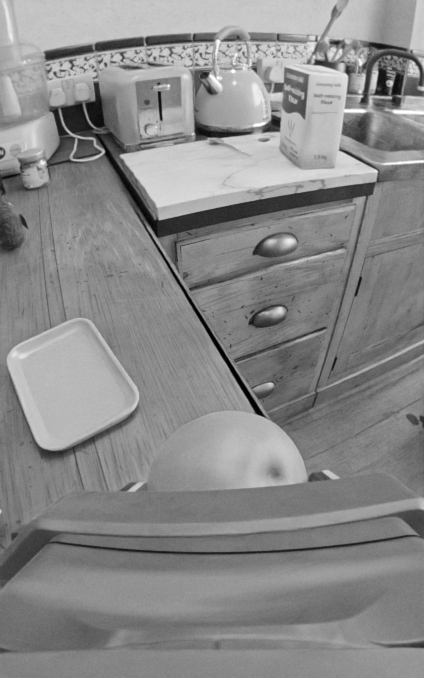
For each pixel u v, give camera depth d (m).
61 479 0.283
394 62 1.330
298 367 1.076
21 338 0.401
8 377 0.360
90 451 0.304
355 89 1.316
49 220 0.604
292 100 0.625
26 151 0.681
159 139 0.812
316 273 0.834
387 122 1.085
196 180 0.630
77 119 0.994
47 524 0.074
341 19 1.211
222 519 0.076
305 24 1.043
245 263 0.726
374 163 0.704
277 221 0.692
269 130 0.956
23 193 0.702
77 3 0.766
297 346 0.999
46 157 0.811
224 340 0.854
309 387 1.194
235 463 0.132
